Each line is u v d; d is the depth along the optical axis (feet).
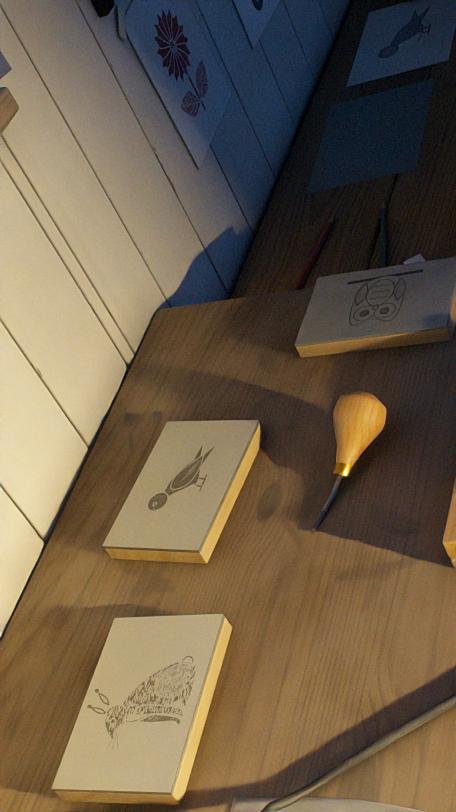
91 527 3.636
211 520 3.353
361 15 6.139
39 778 3.028
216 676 3.018
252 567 3.250
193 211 4.677
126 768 2.861
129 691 3.028
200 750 2.891
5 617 3.485
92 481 3.793
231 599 3.197
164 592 3.316
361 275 3.901
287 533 3.289
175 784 2.787
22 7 3.811
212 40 4.939
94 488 3.764
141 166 4.363
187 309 4.277
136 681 3.042
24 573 3.577
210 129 4.838
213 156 4.863
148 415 3.923
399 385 3.538
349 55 5.881
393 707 2.761
